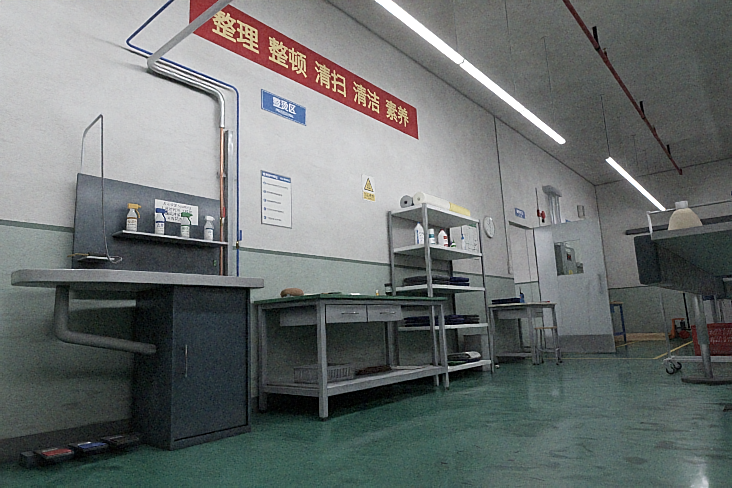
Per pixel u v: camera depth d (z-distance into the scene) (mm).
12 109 2550
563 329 7752
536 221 8442
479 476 1809
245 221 3622
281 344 3713
